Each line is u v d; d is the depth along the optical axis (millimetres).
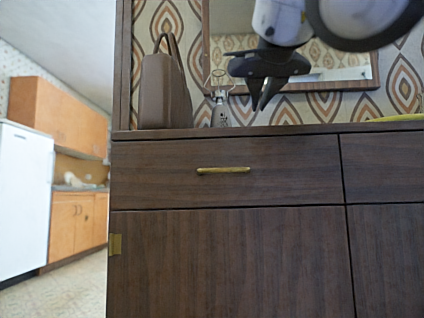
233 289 441
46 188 2457
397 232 444
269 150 473
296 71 402
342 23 201
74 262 2892
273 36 325
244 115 814
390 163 461
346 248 443
